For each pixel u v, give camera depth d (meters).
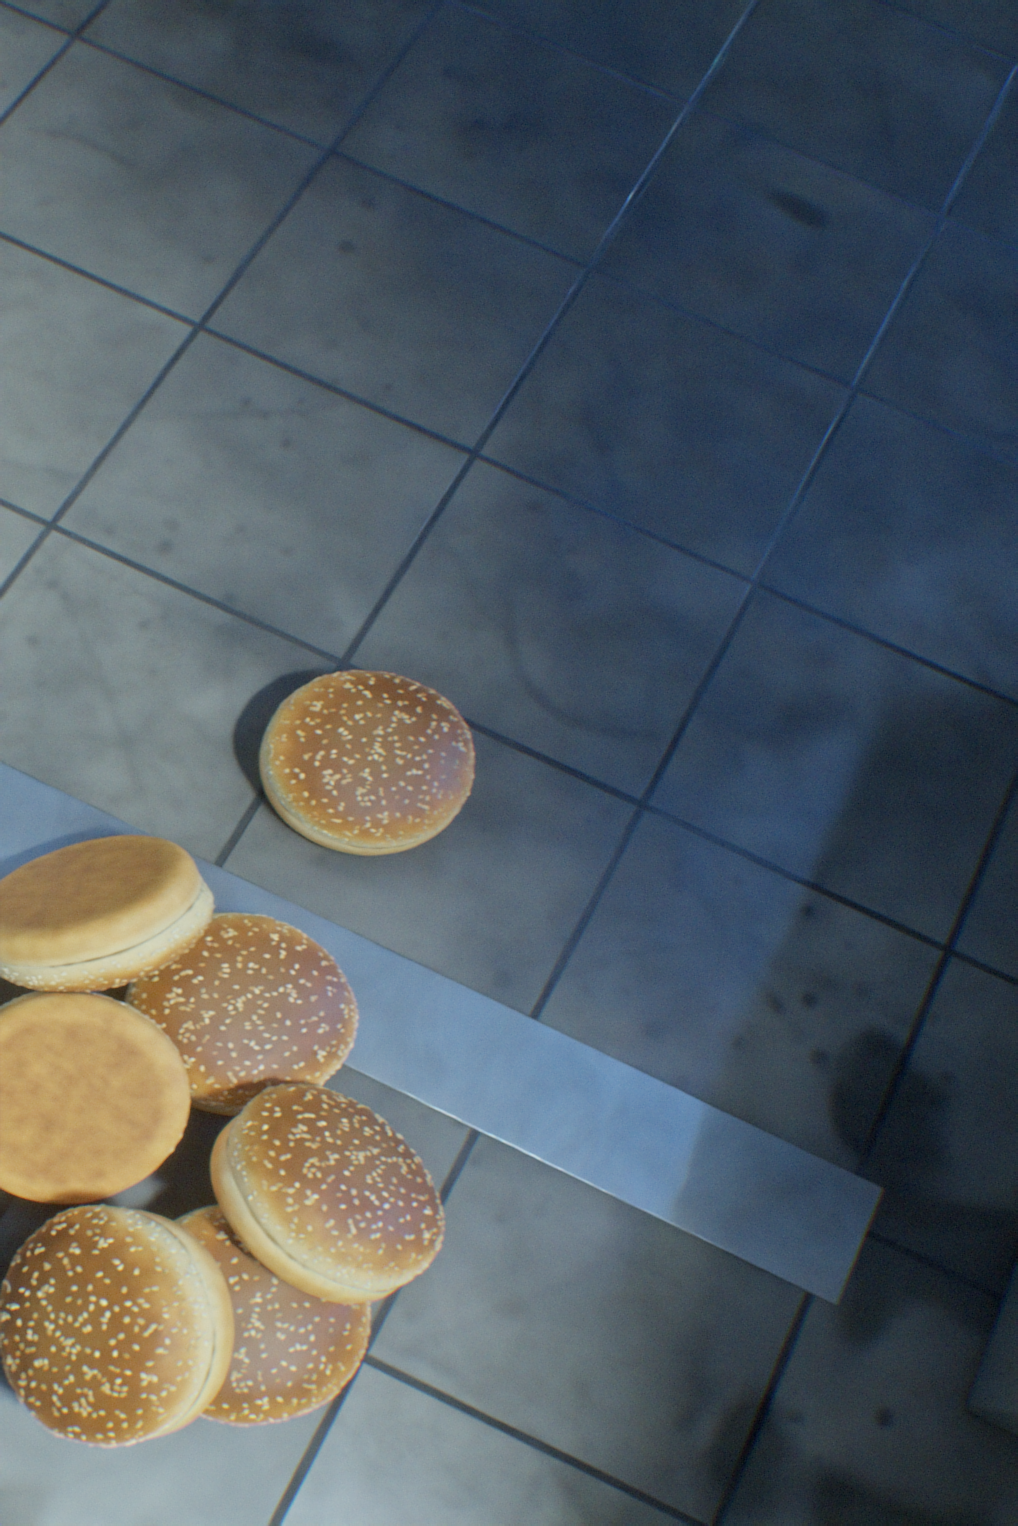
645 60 1.143
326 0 1.129
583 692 0.950
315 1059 0.804
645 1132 0.855
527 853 0.908
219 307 1.022
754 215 1.102
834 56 1.166
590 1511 0.784
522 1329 0.812
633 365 1.043
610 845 0.916
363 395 1.010
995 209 1.129
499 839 0.910
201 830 0.891
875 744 0.960
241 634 0.938
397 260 1.052
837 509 1.020
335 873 0.891
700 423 1.032
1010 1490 0.811
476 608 0.963
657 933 0.900
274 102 1.089
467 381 1.023
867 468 1.034
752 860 0.923
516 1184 0.839
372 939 0.879
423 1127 0.844
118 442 0.977
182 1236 0.724
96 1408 0.699
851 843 0.934
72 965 0.759
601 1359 0.811
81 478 0.964
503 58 1.128
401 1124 0.844
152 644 0.929
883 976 0.906
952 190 1.131
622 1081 0.864
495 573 0.973
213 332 1.014
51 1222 0.749
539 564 0.979
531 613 0.966
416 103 1.104
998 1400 0.802
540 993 0.879
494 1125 0.847
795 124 1.137
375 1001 0.864
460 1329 0.809
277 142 1.077
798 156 1.126
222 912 0.873
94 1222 0.728
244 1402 0.741
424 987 0.870
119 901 0.765
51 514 0.953
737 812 0.933
